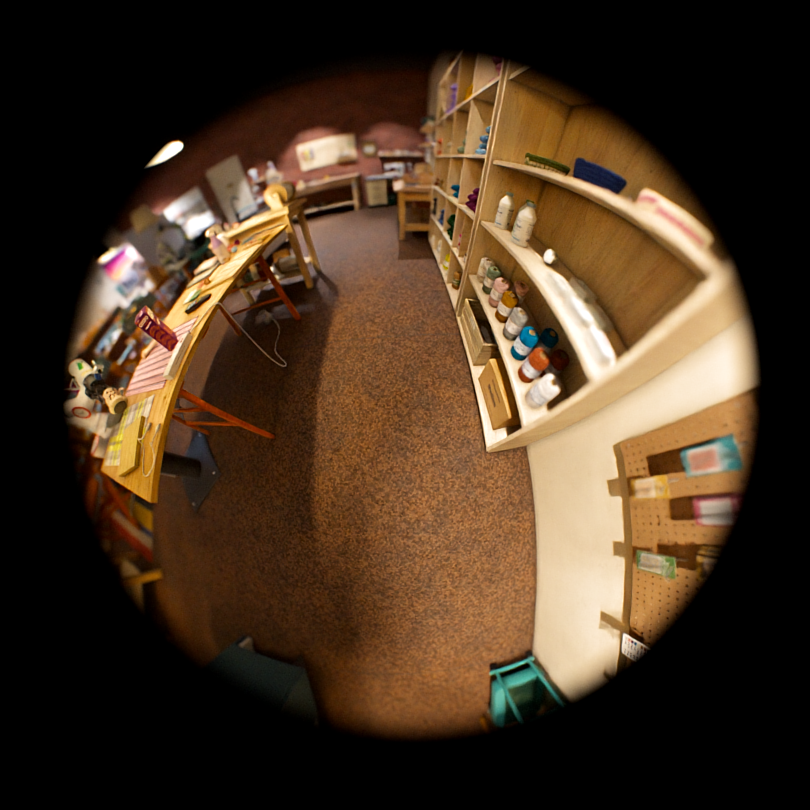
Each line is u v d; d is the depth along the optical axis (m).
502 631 0.539
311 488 0.940
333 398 1.167
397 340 1.352
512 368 0.733
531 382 0.709
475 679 0.361
